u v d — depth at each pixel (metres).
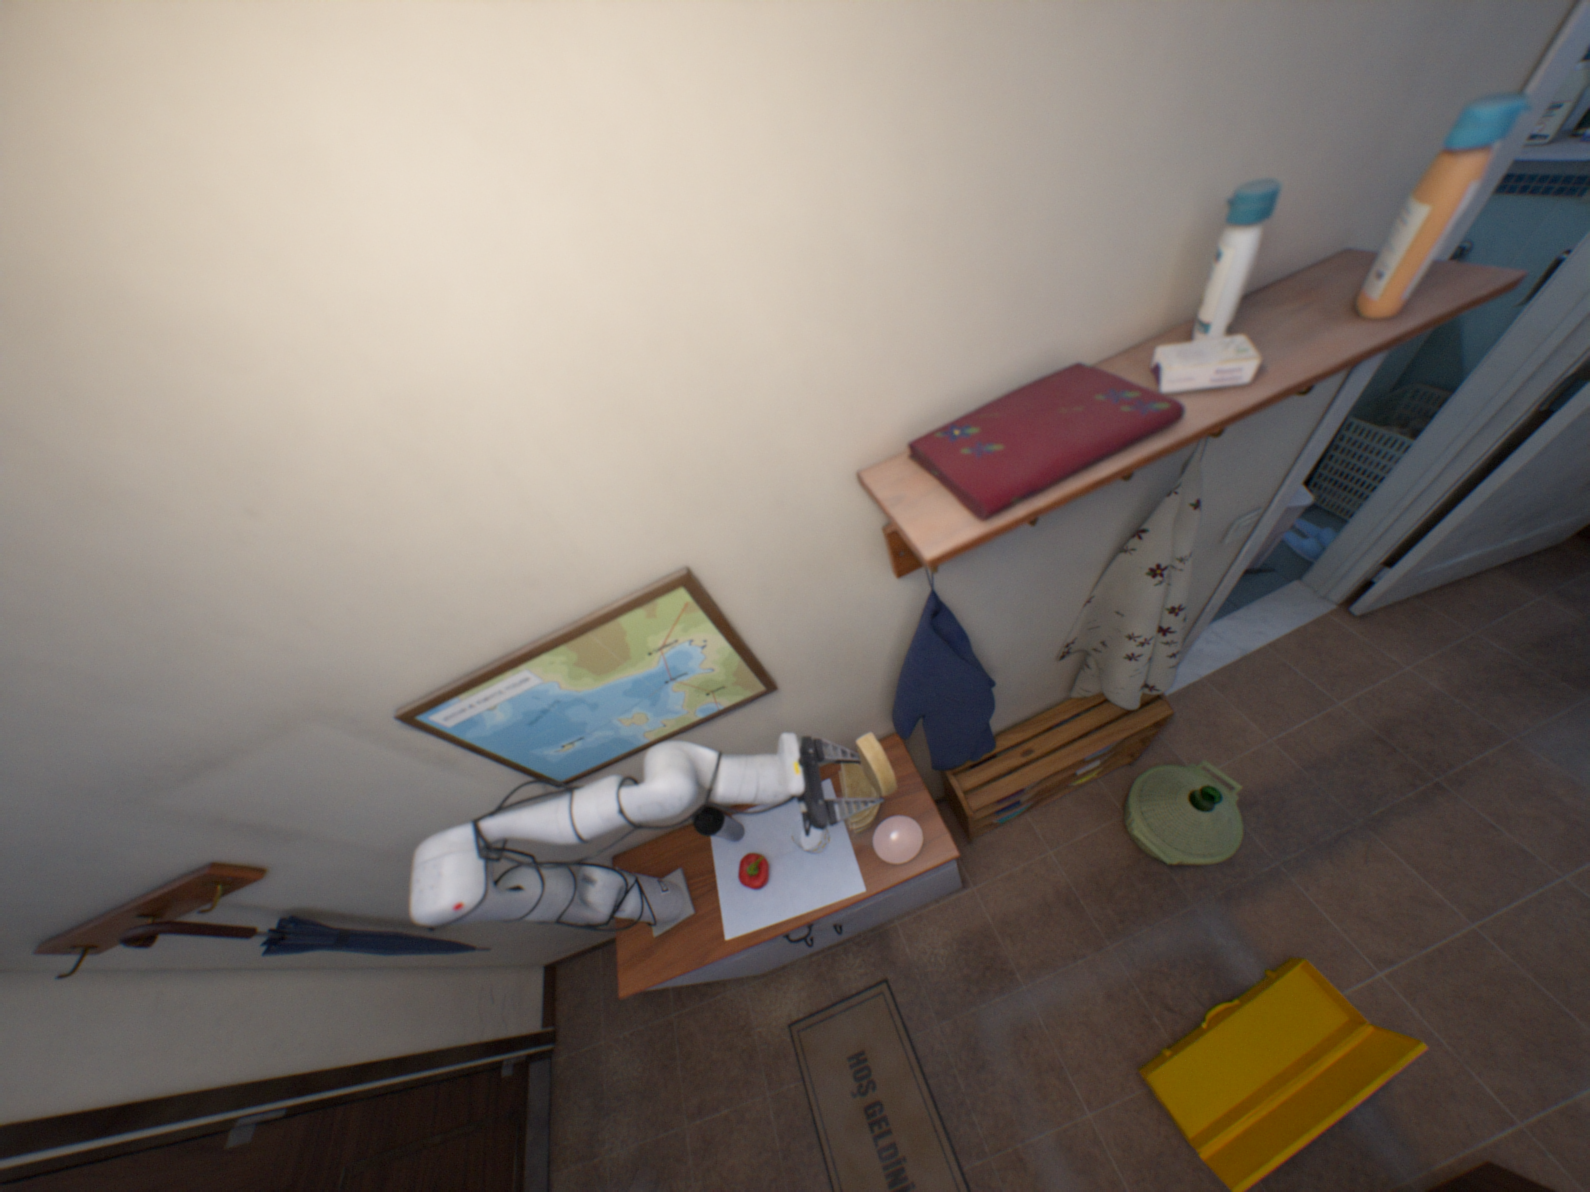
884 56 0.328
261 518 0.409
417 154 0.290
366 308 0.336
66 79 0.224
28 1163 0.709
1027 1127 1.260
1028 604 0.983
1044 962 1.488
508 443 0.441
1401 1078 1.095
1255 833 1.512
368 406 0.380
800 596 0.734
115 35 0.220
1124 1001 1.364
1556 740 1.384
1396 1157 1.024
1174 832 1.389
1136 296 0.541
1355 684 1.676
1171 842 1.400
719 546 0.616
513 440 0.441
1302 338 0.498
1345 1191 1.019
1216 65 0.392
